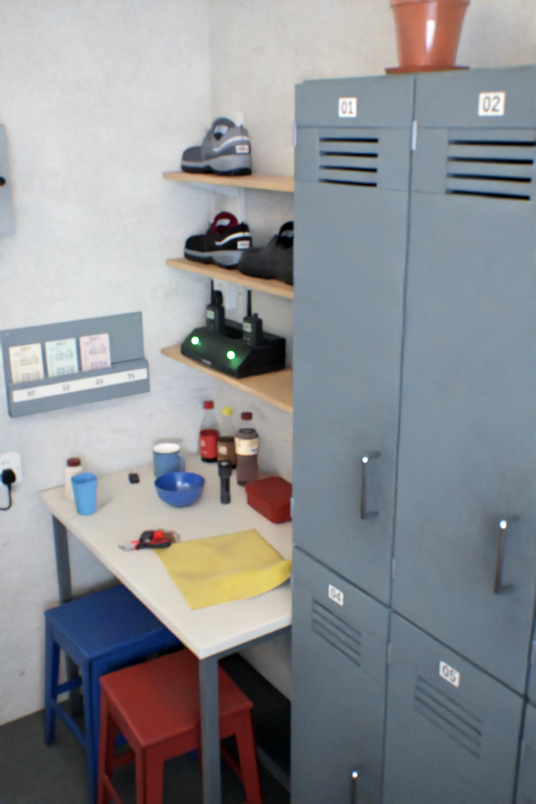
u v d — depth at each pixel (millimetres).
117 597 2433
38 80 2166
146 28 2287
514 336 1145
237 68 2307
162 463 2482
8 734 2554
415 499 1373
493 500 1231
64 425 2455
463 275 1201
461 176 1302
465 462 1264
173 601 1867
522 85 1062
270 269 2099
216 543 2121
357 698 1615
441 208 1212
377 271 1349
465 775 1394
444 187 1201
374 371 1400
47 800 2304
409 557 1412
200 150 2279
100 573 2654
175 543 2122
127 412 2559
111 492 2418
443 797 1452
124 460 2597
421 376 1309
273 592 1901
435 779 1462
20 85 2145
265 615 1812
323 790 1784
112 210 2367
